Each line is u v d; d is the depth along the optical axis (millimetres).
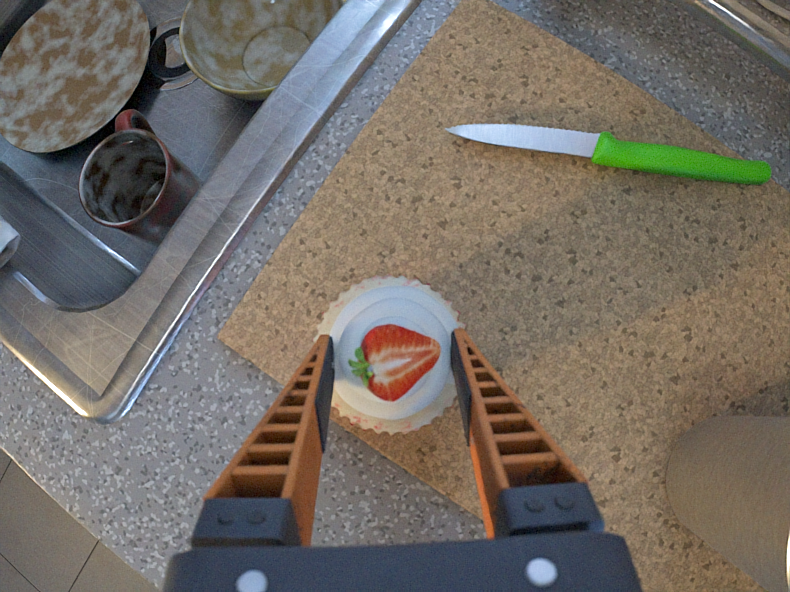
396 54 282
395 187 266
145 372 259
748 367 250
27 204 412
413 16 285
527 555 93
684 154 253
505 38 277
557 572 89
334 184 268
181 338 264
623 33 281
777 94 274
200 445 256
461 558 93
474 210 264
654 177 264
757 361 250
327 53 280
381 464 253
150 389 261
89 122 454
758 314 253
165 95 466
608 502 243
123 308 264
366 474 253
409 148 269
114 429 258
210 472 254
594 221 262
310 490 142
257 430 143
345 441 255
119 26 470
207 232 268
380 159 269
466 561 92
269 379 260
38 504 1136
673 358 251
